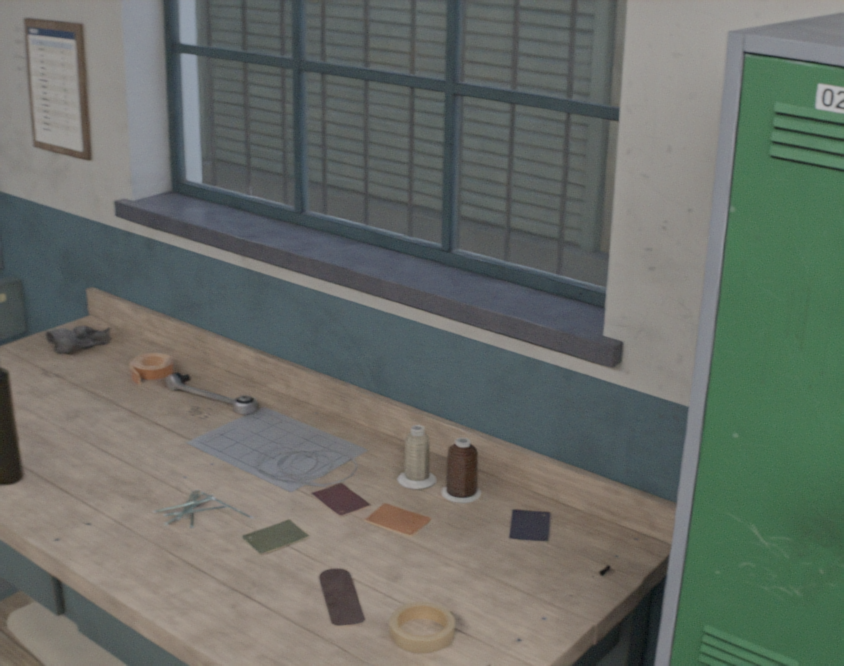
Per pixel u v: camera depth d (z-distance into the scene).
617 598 1.813
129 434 2.305
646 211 1.832
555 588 1.837
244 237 2.431
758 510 1.335
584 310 2.064
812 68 1.141
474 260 2.243
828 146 1.154
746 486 1.336
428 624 1.742
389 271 2.242
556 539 1.976
